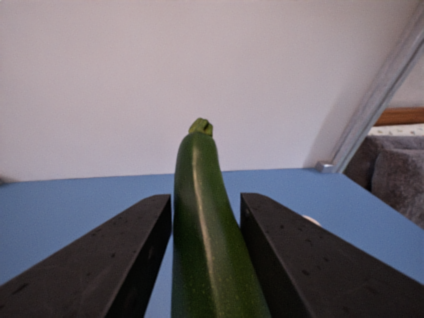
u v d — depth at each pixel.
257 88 0.430
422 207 0.611
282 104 0.462
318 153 0.575
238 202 0.451
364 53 0.411
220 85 0.417
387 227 0.398
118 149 0.497
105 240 0.054
